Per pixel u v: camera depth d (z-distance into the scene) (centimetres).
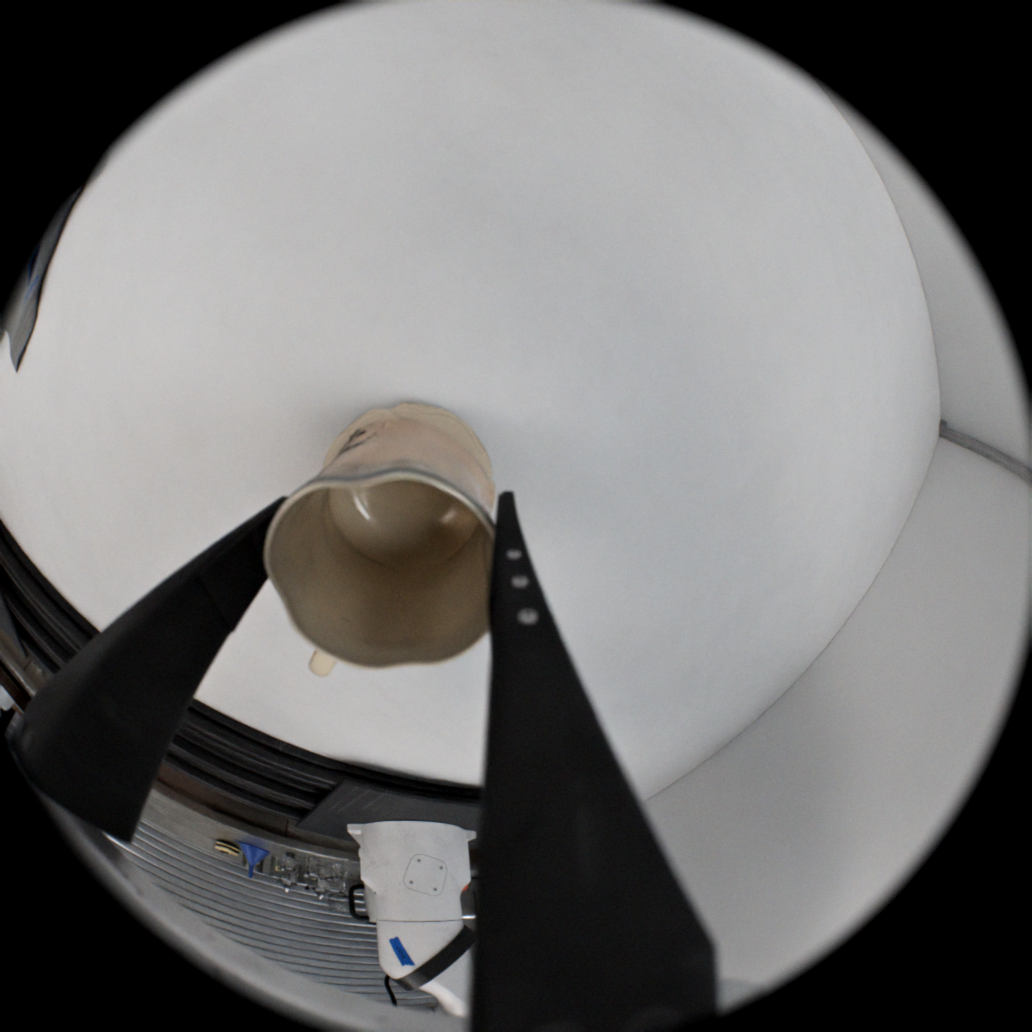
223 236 9.1
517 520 8.0
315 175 9.0
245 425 13.9
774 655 35.3
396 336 13.8
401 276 12.6
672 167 10.8
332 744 26.2
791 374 17.8
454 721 26.5
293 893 58.8
